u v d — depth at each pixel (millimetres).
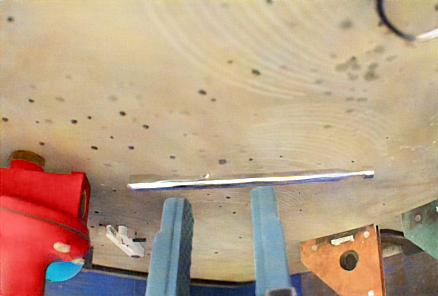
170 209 160
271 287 119
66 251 132
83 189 157
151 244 340
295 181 177
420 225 248
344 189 209
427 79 111
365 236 290
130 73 111
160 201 222
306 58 106
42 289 136
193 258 409
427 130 145
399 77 112
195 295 596
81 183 154
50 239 127
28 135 145
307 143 155
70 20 89
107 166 175
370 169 174
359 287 276
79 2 83
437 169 186
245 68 110
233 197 216
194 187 182
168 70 111
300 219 264
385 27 91
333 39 98
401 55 101
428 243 236
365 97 123
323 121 139
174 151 161
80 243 141
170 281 130
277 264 126
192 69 111
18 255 127
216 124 140
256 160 170
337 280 293
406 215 263
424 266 574
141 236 309
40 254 134
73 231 137
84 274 481
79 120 136
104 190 205
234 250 365
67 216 136
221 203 225
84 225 149
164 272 132
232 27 95
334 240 312
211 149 159
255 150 161
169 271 134
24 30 89
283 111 132
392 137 151
